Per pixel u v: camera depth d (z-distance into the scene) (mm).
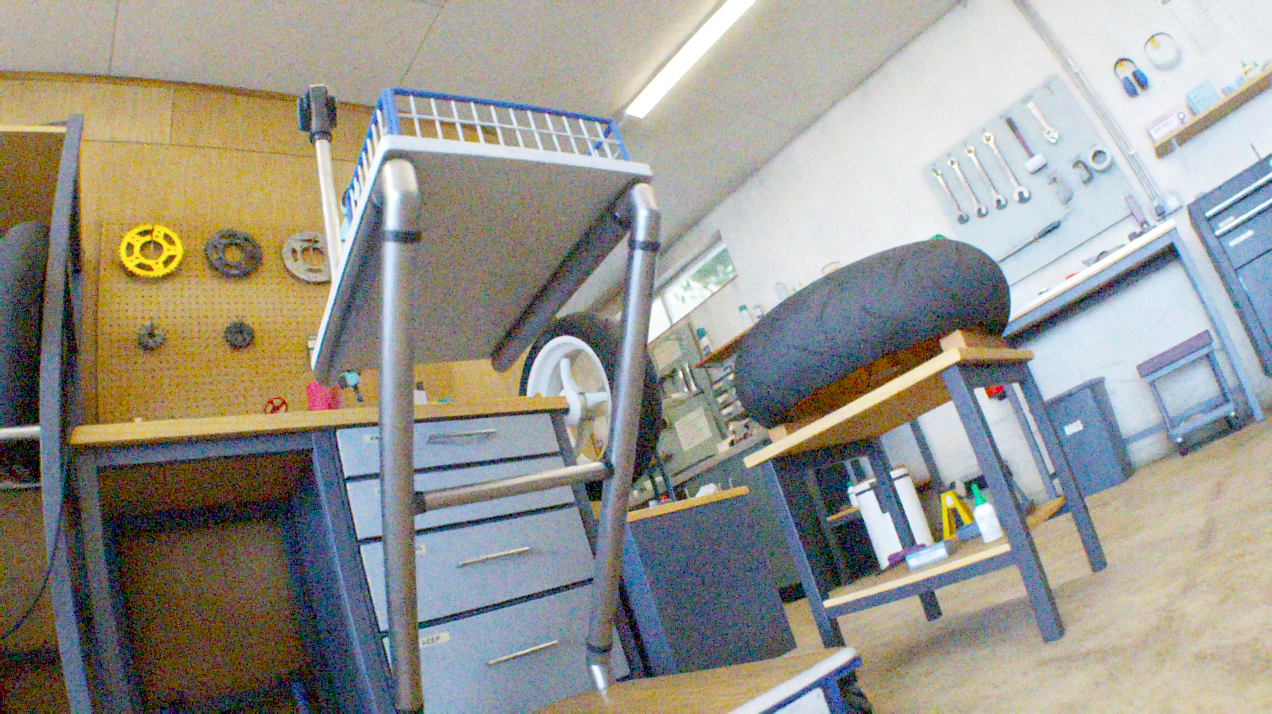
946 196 3204
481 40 2513
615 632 1614
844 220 3719
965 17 3011
